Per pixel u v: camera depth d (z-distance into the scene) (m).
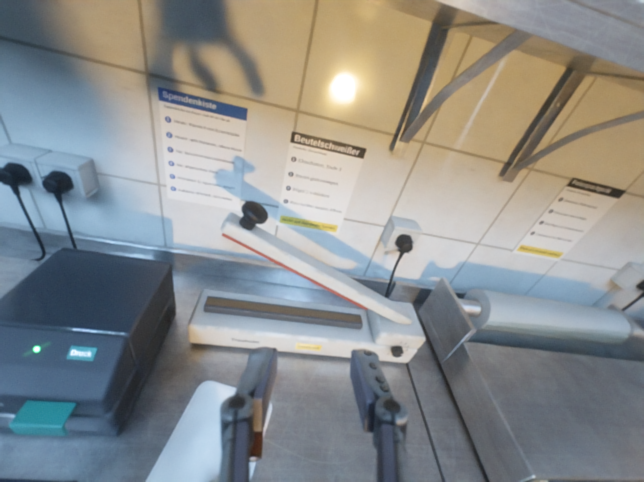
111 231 0.631
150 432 0.407
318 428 0.464
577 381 0.541
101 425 0.363
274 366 0.130
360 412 0.114
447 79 0.480
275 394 0.491
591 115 0.526
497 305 0.593
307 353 0.555
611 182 0.614
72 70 0.448
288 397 0.492
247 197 0.596
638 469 0.427
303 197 0.598
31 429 0.303
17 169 0.480
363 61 0.458
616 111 0.524
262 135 0.521
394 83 0.480
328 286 0.487
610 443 0.451
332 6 0.415
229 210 0.612
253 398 0.105
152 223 0.623
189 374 0.484
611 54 0.209
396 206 0.625
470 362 0.527
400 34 0.439
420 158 0.561
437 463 0.471
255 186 0.581
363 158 0.553
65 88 0.462
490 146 0.553
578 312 0.637
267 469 0.405
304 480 0.405
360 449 0.454
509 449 0.424
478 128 0.531
